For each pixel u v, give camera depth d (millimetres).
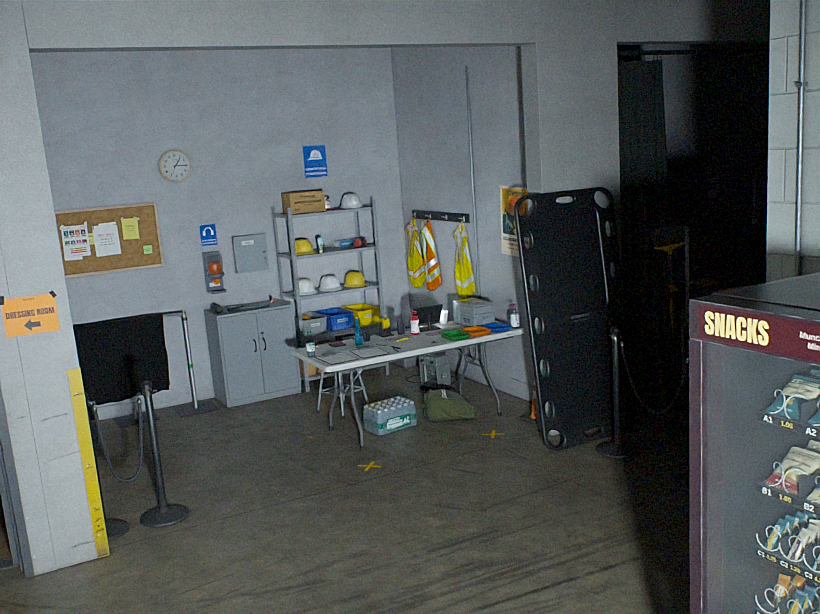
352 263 9001
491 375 8152
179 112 7936
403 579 4688
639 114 6781
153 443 5600
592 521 5222
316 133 8597
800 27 3049
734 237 11743
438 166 8387
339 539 5222
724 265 11733
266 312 8158
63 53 7402
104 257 7802
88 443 5065
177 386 8316
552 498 5592
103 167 7695
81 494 5095
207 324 8283
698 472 2689
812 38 3036
